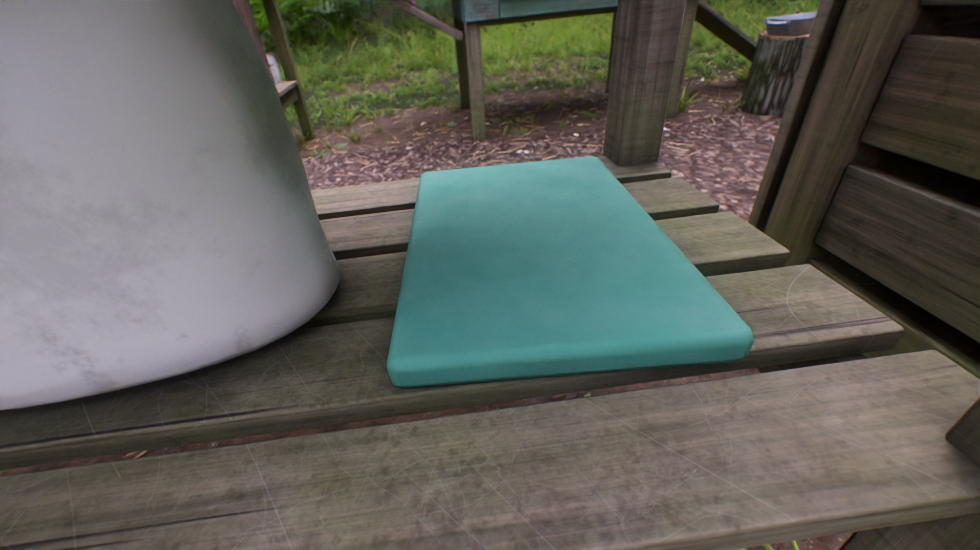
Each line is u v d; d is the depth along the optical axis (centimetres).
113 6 20.5
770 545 47.5
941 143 46.8
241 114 25.2
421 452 24.3
